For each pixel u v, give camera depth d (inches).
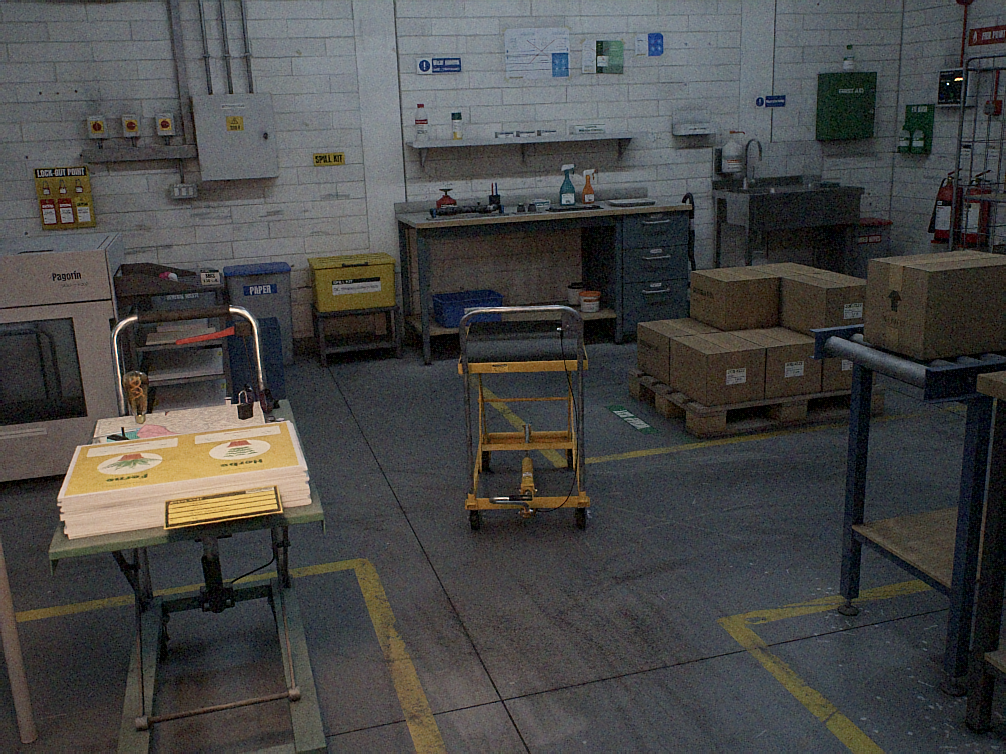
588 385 213.75
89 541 70.87
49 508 155.62
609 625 113.55
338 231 248.31
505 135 246.46
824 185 270.97
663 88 264.01
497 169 256.27
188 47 228.31
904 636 108.78
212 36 229.20
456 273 259.79
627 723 95.25
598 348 246.87
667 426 184.03
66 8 219.31
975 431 90.62
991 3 248.08
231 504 72.00
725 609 116.14
